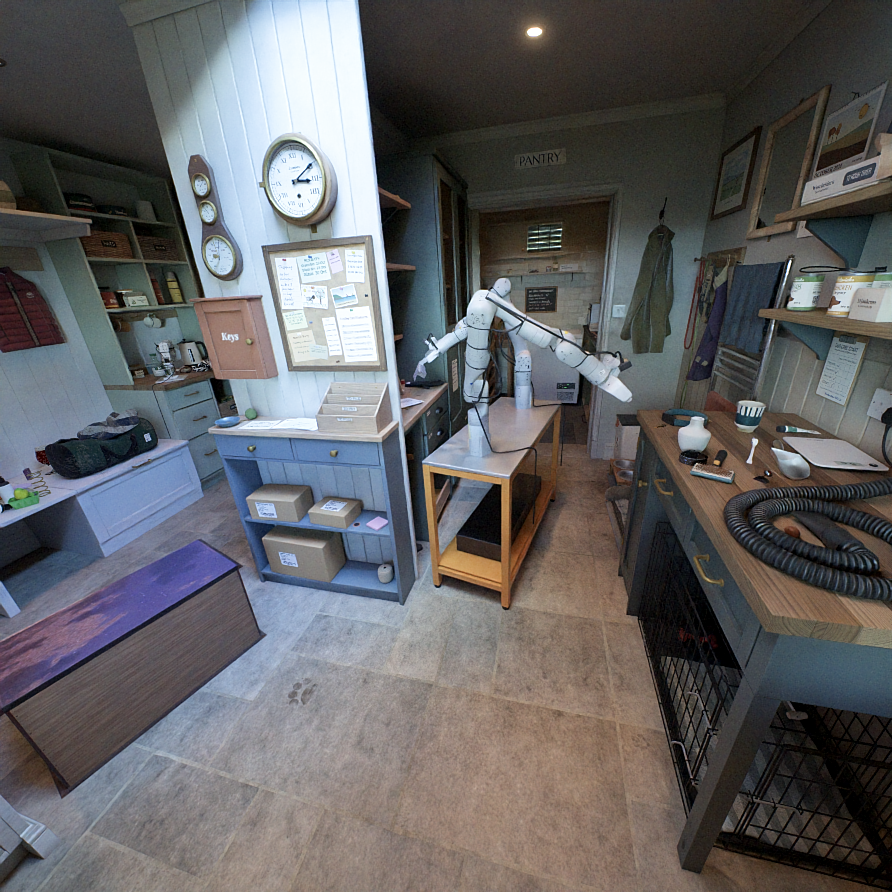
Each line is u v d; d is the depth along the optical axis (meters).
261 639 1.695
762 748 1.187
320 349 1.586
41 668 1.133
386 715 1.365
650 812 1.074
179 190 1.479
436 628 1.705
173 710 1.418
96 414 2.738
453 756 1.233
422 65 1.745
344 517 1.717
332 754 1.256
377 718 1.357
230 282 1.582
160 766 1.245
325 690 1.463
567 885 0.951
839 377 1.248
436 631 1.690
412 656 1.581
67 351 2.550
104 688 1.219
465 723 1.326
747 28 1.587
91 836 1.084
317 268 1.454
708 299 2.138
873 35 1.163
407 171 1.996
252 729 1.342
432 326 2.289
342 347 1.560
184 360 3.206
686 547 1.055
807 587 0.668
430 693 1.432
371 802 1.131
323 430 1.554
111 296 2.588
